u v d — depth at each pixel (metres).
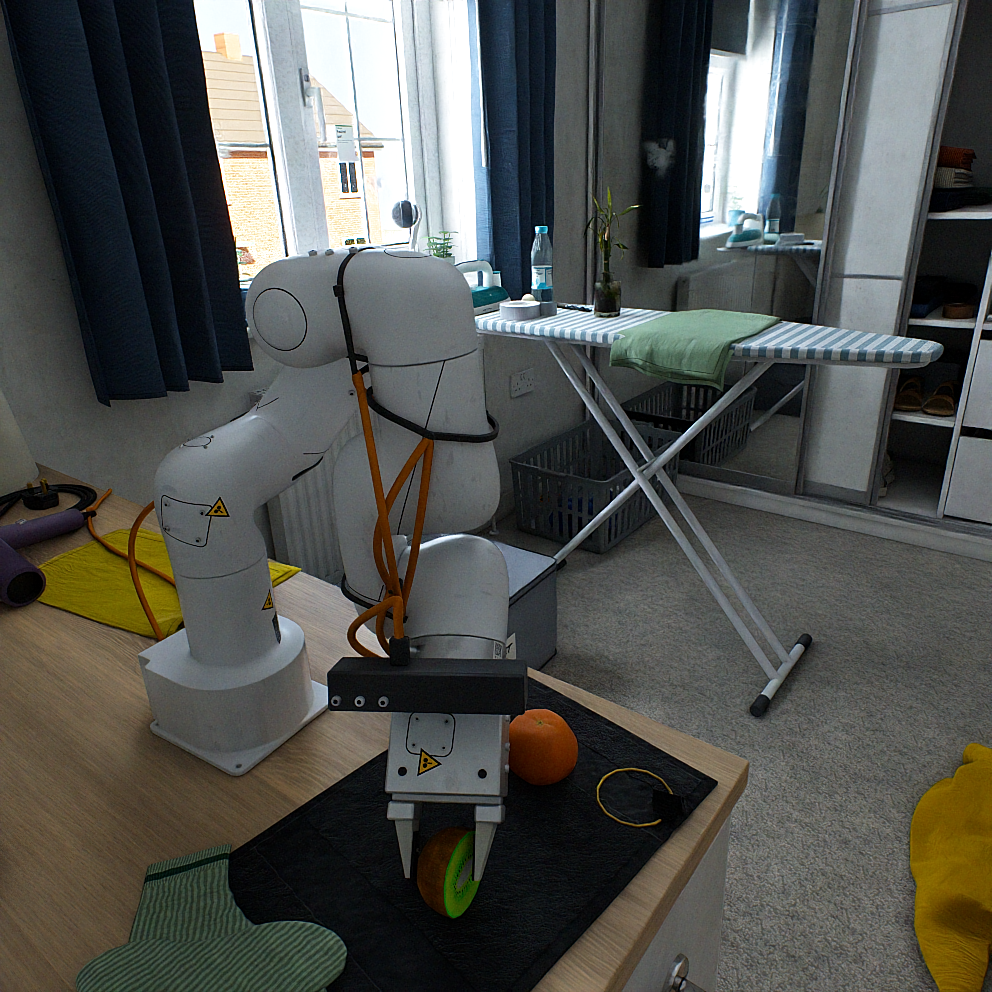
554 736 0.637
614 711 0.743
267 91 2.071
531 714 0.658
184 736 0.713
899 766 1.695
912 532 2.636
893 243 2.437
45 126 1.412
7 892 0.584
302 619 0.918
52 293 1.555
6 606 0.975
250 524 0.669
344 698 0.481
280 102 2.087
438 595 0.575
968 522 2.611
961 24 2.173
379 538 0.527
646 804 0.630
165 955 0.519
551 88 2.458
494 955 0.516
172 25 1.543
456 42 2.415
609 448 3.181
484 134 2.285
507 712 0.470
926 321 2.485
